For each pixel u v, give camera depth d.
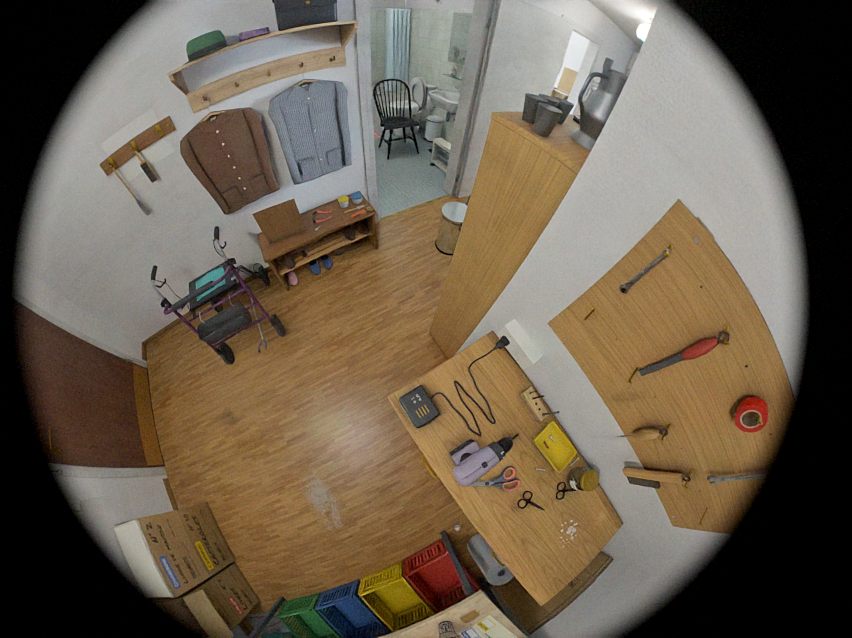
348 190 1.828
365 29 0.849
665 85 0.136
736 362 0.159
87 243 0.685
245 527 1.005
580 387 0.564
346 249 2.094
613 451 0.497
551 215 0.503
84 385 0.673
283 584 0.822
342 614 0.743
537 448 0.653
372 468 1.326
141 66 0.368
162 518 0.607
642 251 0.280
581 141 0.442
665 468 0.306
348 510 1.175
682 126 0.149
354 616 0.746
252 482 1.183
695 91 0.105
